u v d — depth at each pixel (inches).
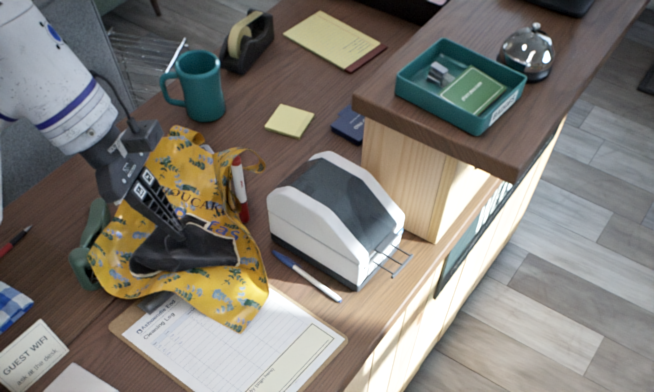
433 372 68.37
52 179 41.09
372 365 42.71
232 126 44.36
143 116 44.60
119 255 37.47
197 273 35.20
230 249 37.92
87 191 40.63
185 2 103.63
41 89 26.95
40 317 35.28
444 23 36.15
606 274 76.32
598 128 90.42
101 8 88.98
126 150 30.01
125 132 29.76
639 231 80.19
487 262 68.74
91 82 28.54
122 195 31.17
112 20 100.36
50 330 32.95
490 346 70.34
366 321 36.03
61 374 31.53
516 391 67.45
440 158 33.42
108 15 101.04
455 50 33.51
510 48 32.67
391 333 42.46
